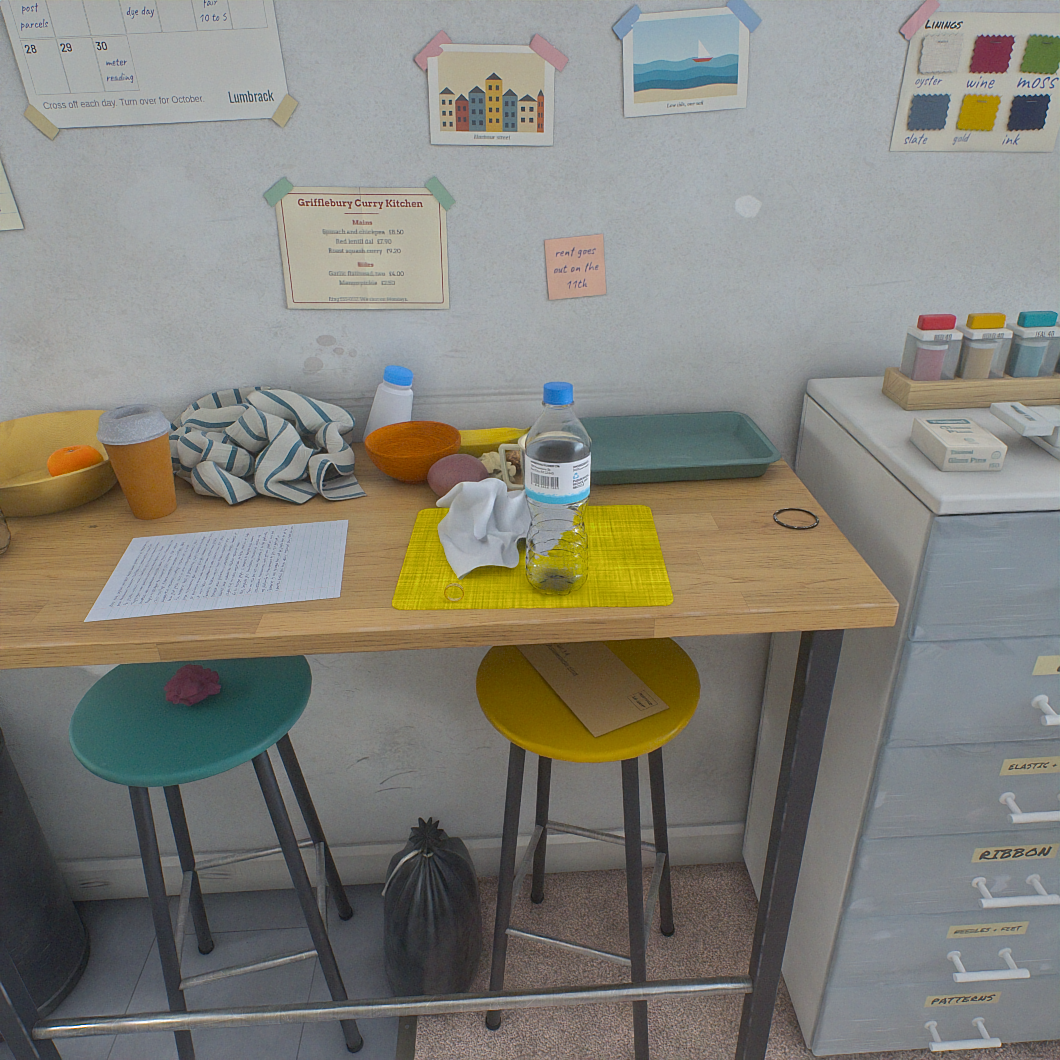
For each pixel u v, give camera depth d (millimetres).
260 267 1055
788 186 1043
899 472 886
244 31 933
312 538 916
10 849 1249
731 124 1006
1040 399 1025
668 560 859
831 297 1112
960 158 1038
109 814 1479
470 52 954
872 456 955
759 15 954
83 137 975
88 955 1452
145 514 961
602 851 1572
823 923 1170
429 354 1119
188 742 1007
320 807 1498
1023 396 1020
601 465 1068
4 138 971
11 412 1126
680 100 989
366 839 1543
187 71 948
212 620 778
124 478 935
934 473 857
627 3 941
